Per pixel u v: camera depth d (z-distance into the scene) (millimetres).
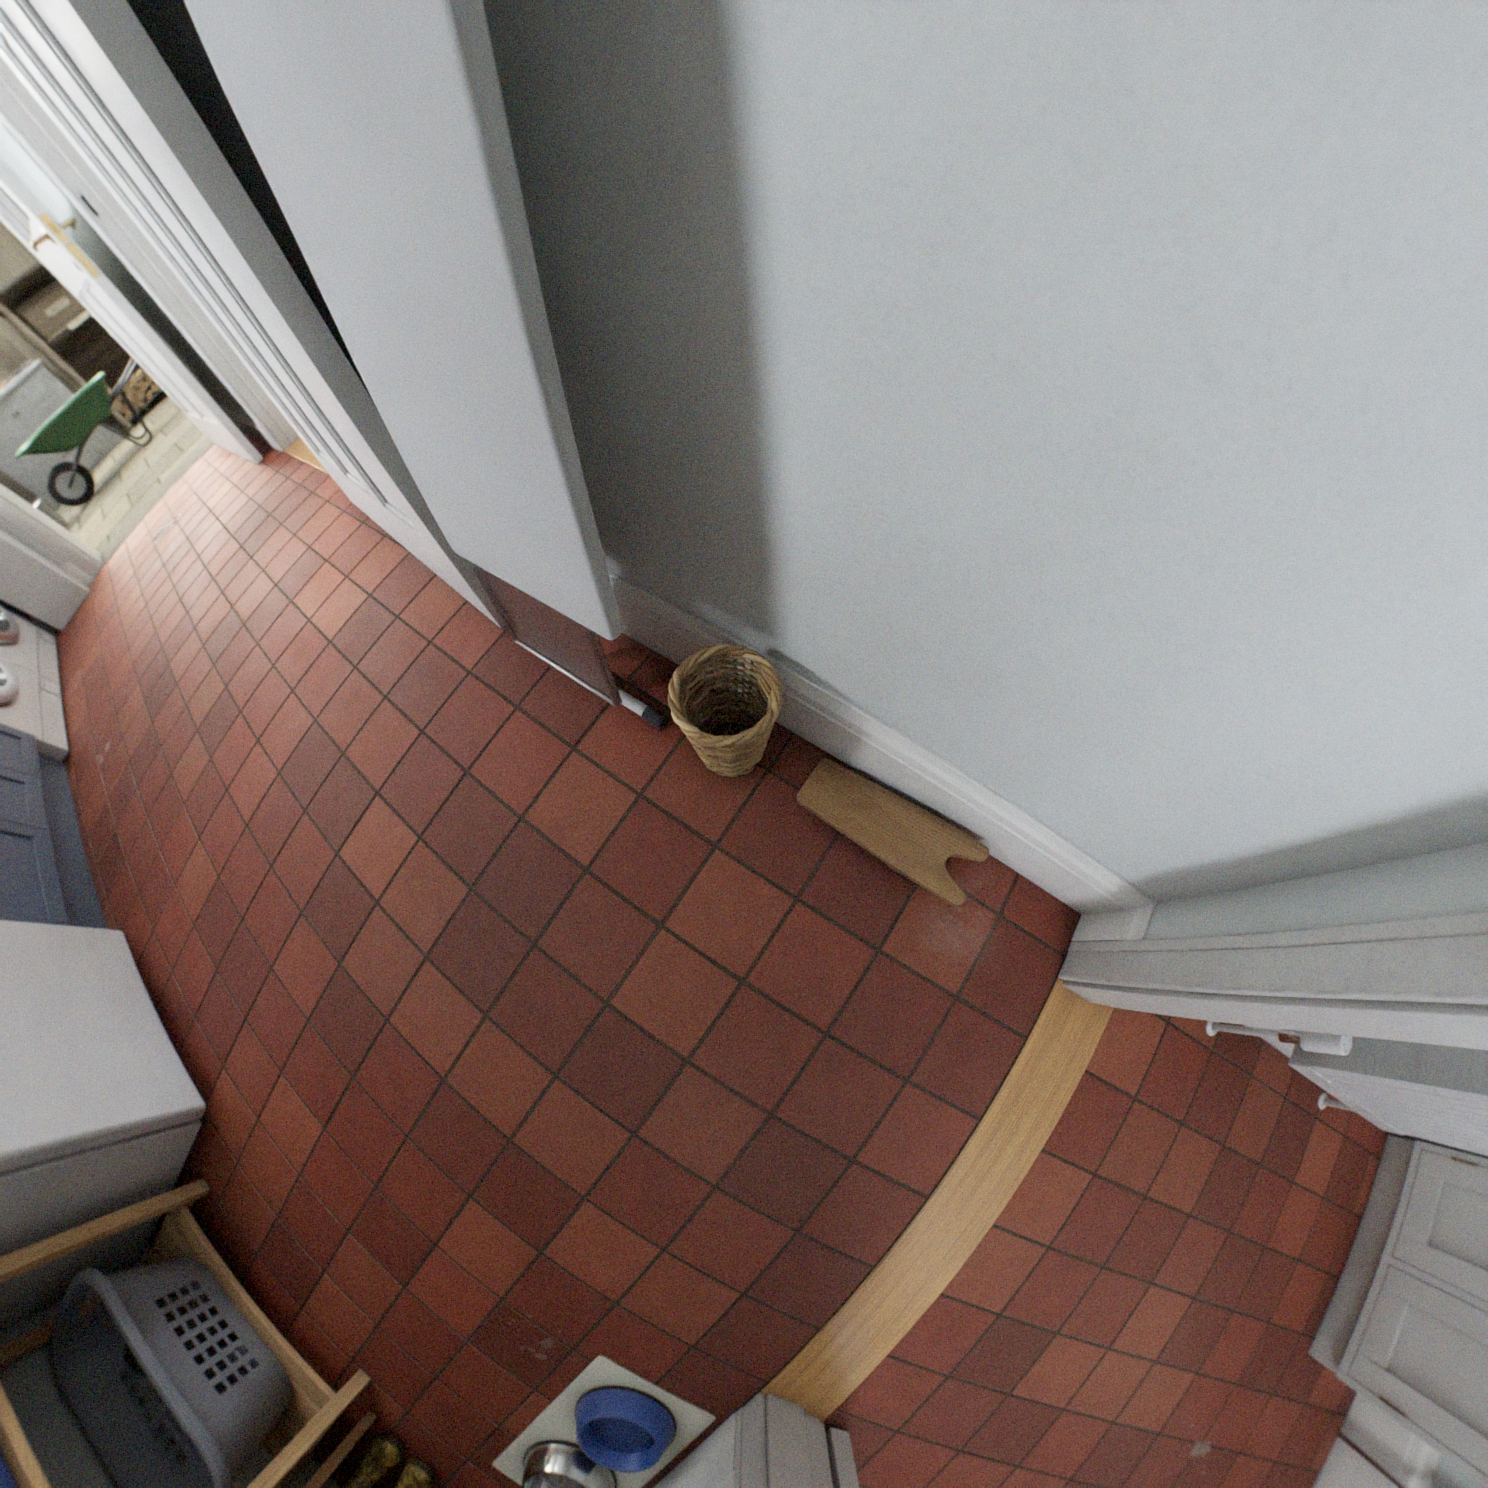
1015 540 320
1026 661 416
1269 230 79
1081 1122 622
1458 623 117
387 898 769
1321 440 124
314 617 995
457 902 769
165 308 648
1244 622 233
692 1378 485
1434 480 93
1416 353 70
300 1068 654
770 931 753
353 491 925
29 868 547
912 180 145
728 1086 677
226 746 882
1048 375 204
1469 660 120
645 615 800
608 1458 383
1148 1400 385
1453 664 129
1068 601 332
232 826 814
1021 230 143
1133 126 78
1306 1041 431
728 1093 671
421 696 901
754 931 753
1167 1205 544
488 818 817
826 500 401
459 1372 460
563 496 375
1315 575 173
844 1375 480
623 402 414
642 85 135
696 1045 698
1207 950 422
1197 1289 463
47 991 412
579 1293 544
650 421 422
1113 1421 380
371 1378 430
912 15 76
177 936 724
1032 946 729
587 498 390
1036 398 221
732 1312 537
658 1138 647
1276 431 139
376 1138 622
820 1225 592
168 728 911
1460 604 111
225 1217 517
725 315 279
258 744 880
